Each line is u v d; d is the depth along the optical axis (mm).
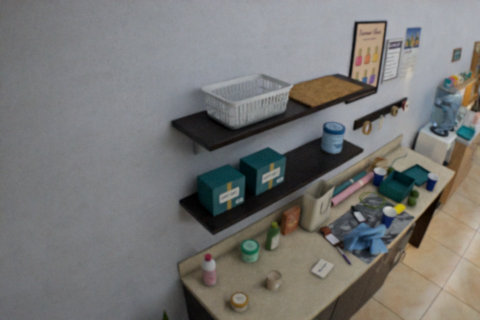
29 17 763
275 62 1455
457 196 3643
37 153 948
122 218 1274
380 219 2008
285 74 1527
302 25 1463
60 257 1146
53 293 1179
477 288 2445
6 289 1020
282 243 1851
